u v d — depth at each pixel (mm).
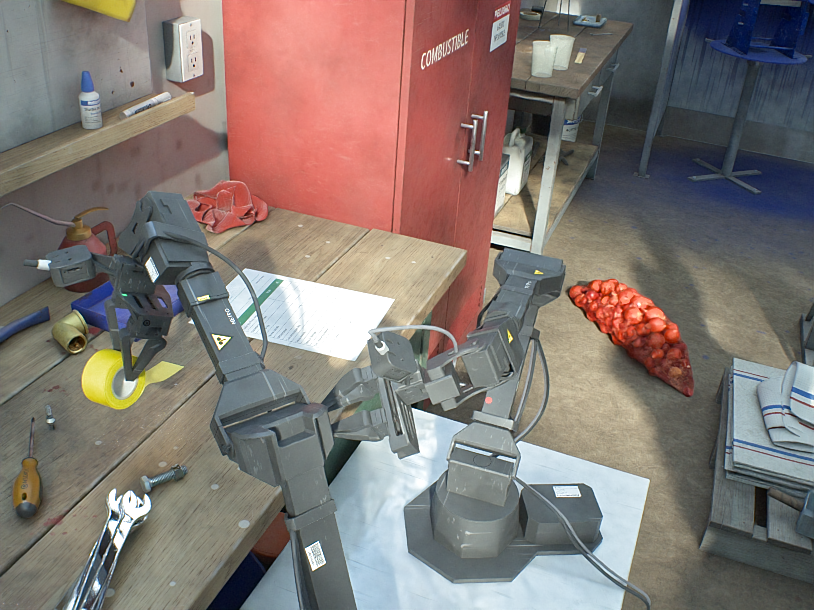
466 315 2709
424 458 1361
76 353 1241
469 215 2407
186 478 1027
